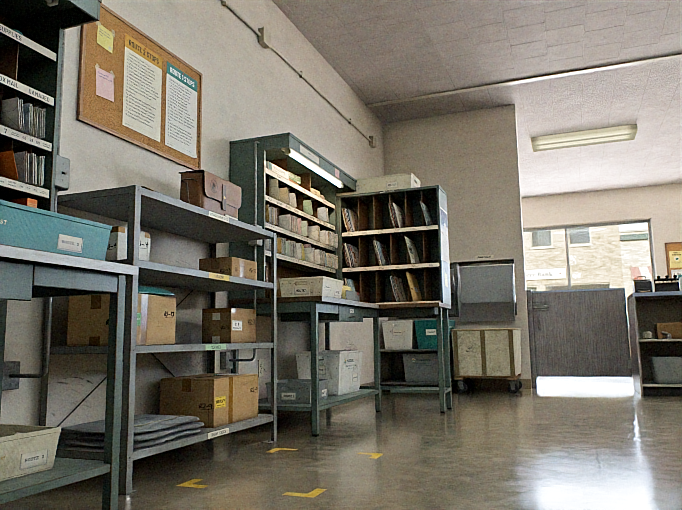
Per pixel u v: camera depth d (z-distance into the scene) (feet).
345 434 11.107
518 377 19.063
